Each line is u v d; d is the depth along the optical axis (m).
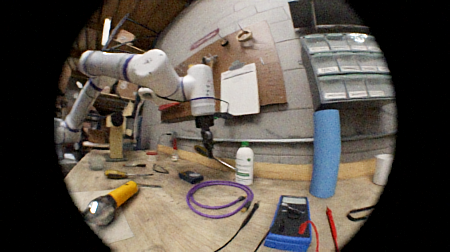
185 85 0.360
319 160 0.231
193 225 0.158
